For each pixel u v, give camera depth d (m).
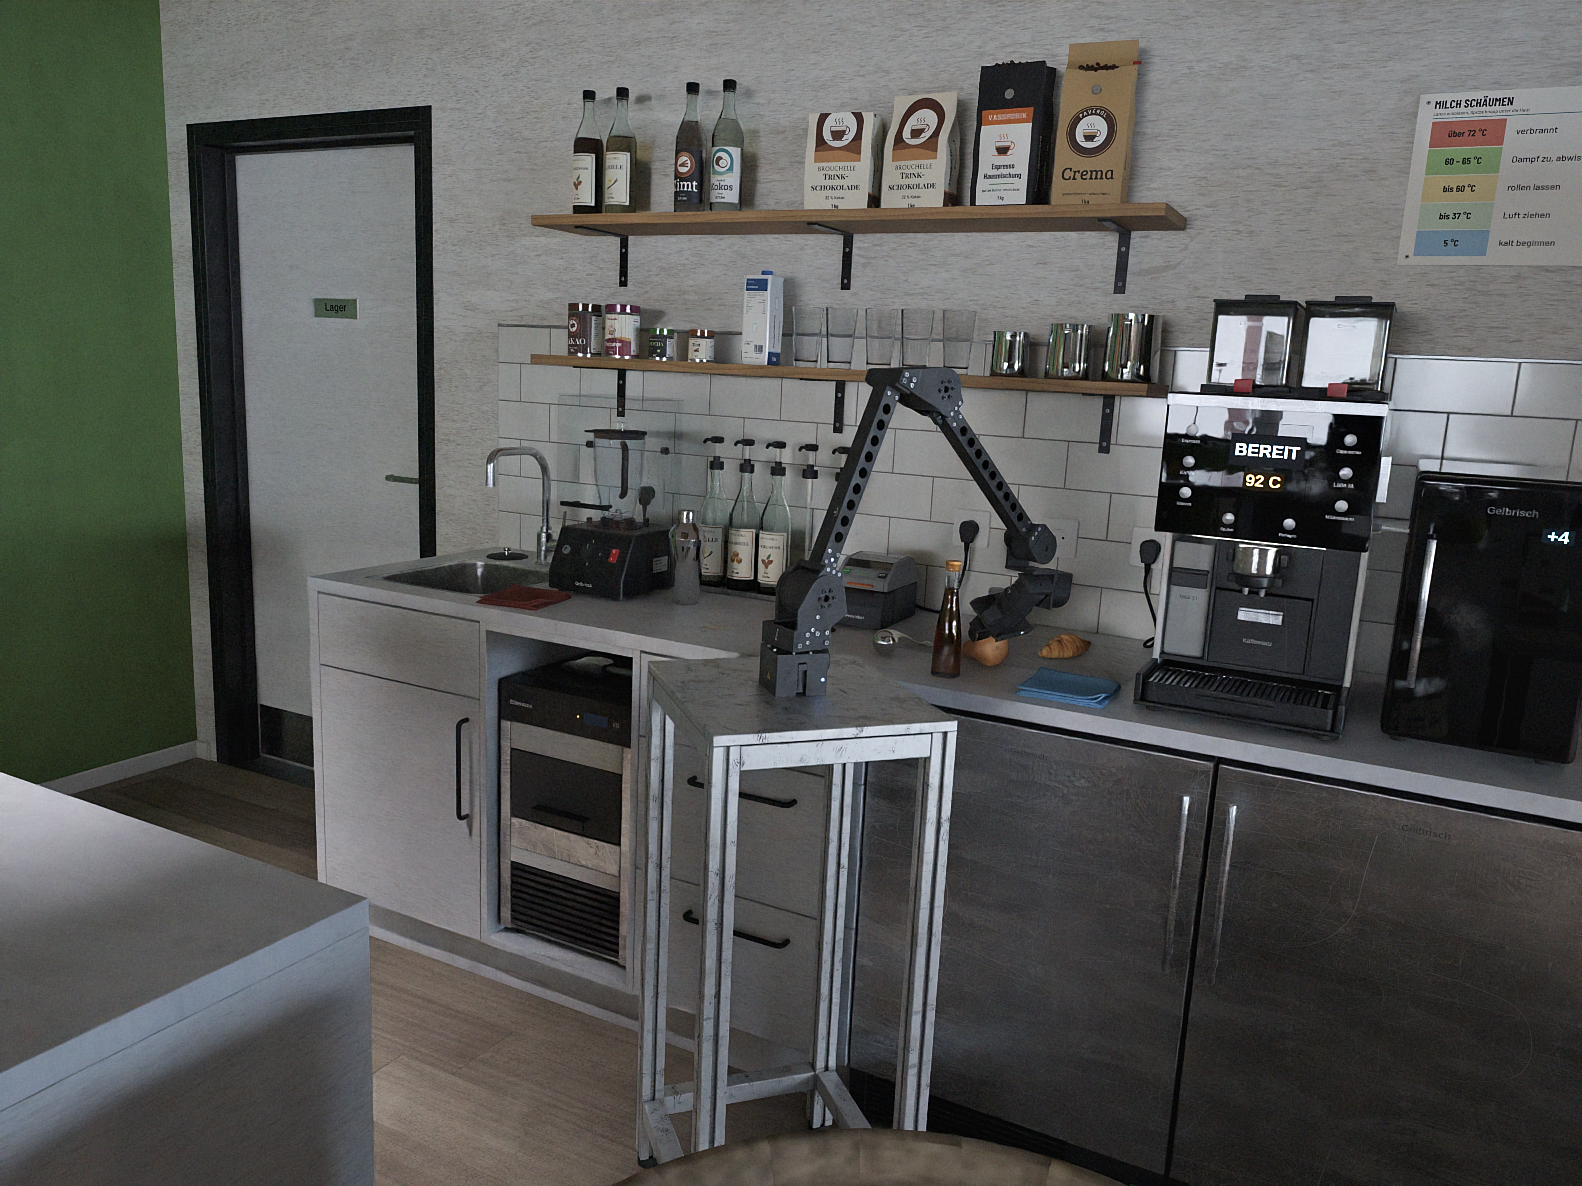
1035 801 1.989
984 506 2.628
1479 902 1.695
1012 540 2.123
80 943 1.042
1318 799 1.777
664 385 2.975
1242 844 1.839
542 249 3.090
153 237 3.711
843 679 1.909
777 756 1.626
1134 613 2.507
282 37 3.411
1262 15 2.229
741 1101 2.153
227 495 3.873
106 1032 0.925
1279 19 2.217
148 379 3.757
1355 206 2.203
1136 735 1.887
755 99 2.743
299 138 3.434
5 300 3.349
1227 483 1.846
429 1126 2.199
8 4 3.257
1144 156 2.363
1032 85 2.330
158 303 3.753
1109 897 1.953
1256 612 1.955
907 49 2.557
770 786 2.228
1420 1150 1.782
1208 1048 1.912
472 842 2.620
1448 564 1.734
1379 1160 1.813
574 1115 2.252
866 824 2.149
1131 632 2.516
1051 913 2.005
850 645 2.322
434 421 3.351
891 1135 0.873
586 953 2.591
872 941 2.179
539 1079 2.358
